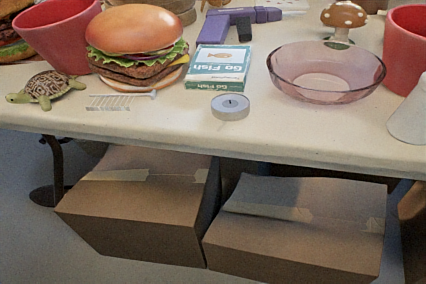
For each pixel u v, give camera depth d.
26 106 0.406
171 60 0.388
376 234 0.728
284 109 0.368
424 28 0.367
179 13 0.506
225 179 1.187
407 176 0.333
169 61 0.386
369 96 0.375
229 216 0.814
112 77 0.393
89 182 0.835
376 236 0.724
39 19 0.432
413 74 0.334
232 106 0.358
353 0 0.522
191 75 0.397
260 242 0.742
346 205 0.793
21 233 1.071
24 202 1.166
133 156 0.922
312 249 0.716
